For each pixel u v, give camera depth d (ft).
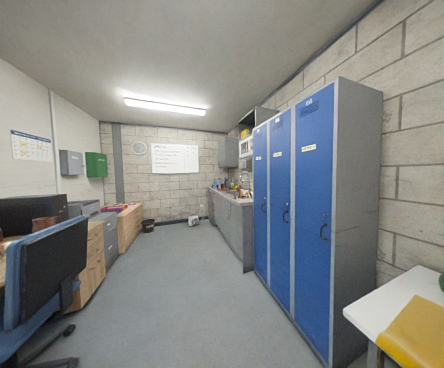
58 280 2.553
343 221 2.471
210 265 5.782
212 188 10.125
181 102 6.806
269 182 4.152
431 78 2.249
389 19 2.671
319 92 2.577
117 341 3.202
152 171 10.008
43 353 3.009
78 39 3.564
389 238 2.771
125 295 4.419
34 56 4.045
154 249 7.091
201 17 3.113
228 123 9.814
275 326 3.453
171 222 10.637
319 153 2.617
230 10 2.989
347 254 2.556
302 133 2.967
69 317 3.764
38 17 3.054
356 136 2.504
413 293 1.850
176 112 7.904
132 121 9.121
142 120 8.983
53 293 2.469
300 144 3.027
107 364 2.816
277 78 5.189
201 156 11.304
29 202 3.862
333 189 2.397
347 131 2.406
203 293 4.440
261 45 3.827
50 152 5.498
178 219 10.852
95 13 2.999
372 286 2.922
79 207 4.998
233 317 3.686
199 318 3.676
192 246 7.315
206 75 4.961
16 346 2.060
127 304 4.111
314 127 2.697
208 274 5.269
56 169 5.693
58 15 3.023
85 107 7.130
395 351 1.220
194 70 4.709
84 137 7.486
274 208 3.966
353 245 2.612
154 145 9.995
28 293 2.068
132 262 6.074
